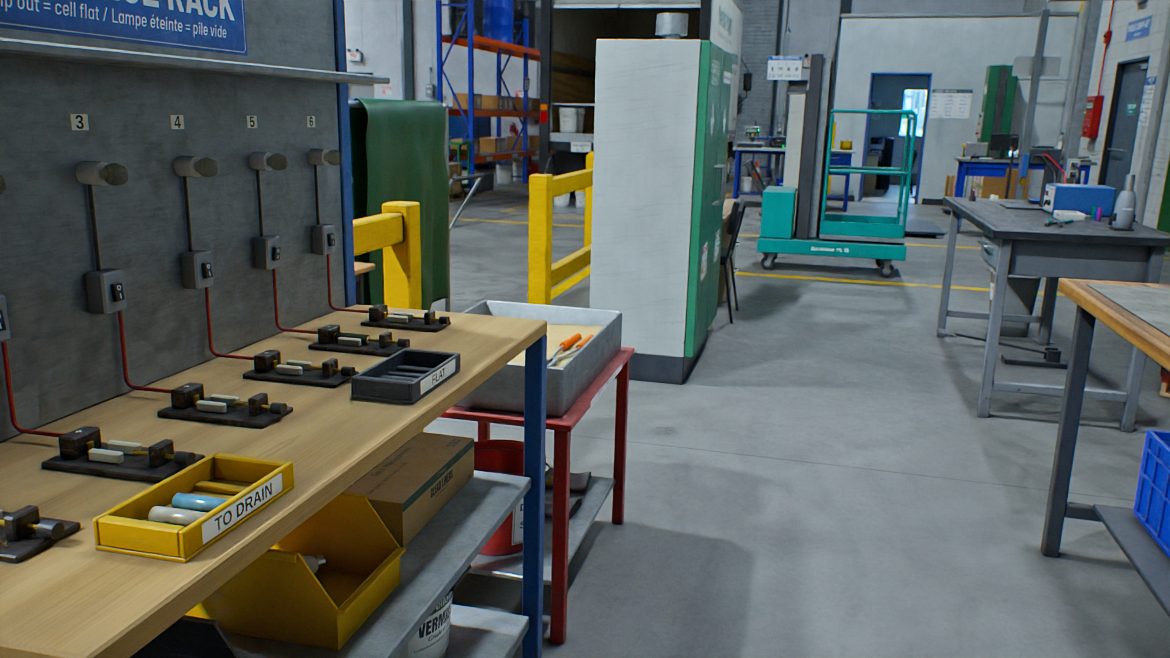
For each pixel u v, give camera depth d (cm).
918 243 1031.1
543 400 199.2
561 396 227.0
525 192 1544.5
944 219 1285.5
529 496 203.4
